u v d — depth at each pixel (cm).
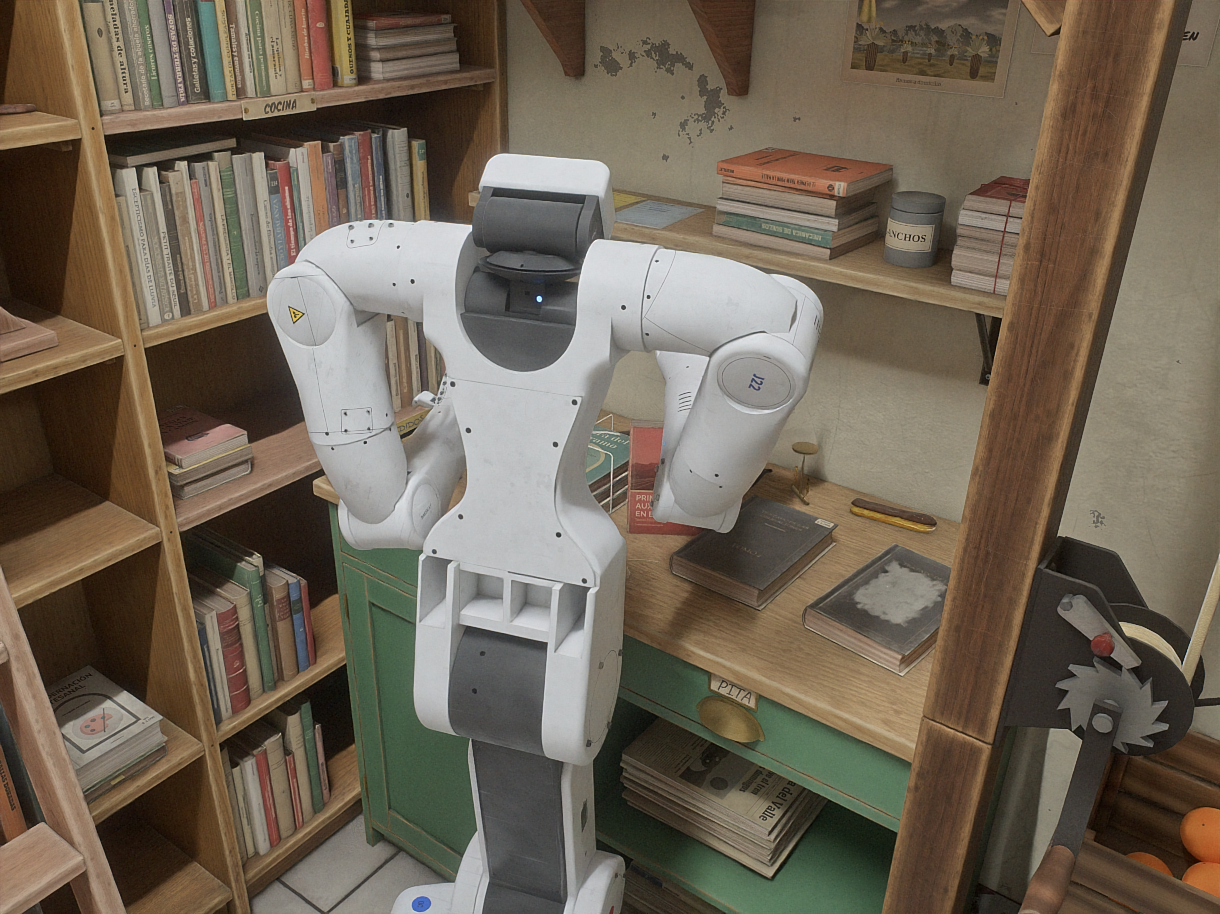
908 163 158.1
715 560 154.7
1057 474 88.5
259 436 192.6
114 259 143.3
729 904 160.2
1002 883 195.7
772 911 159.3
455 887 137.6
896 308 167.5
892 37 152.6
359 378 109.0
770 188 153.6
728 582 151.9
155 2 140.3
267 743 198.3
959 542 96.1
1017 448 89.6
